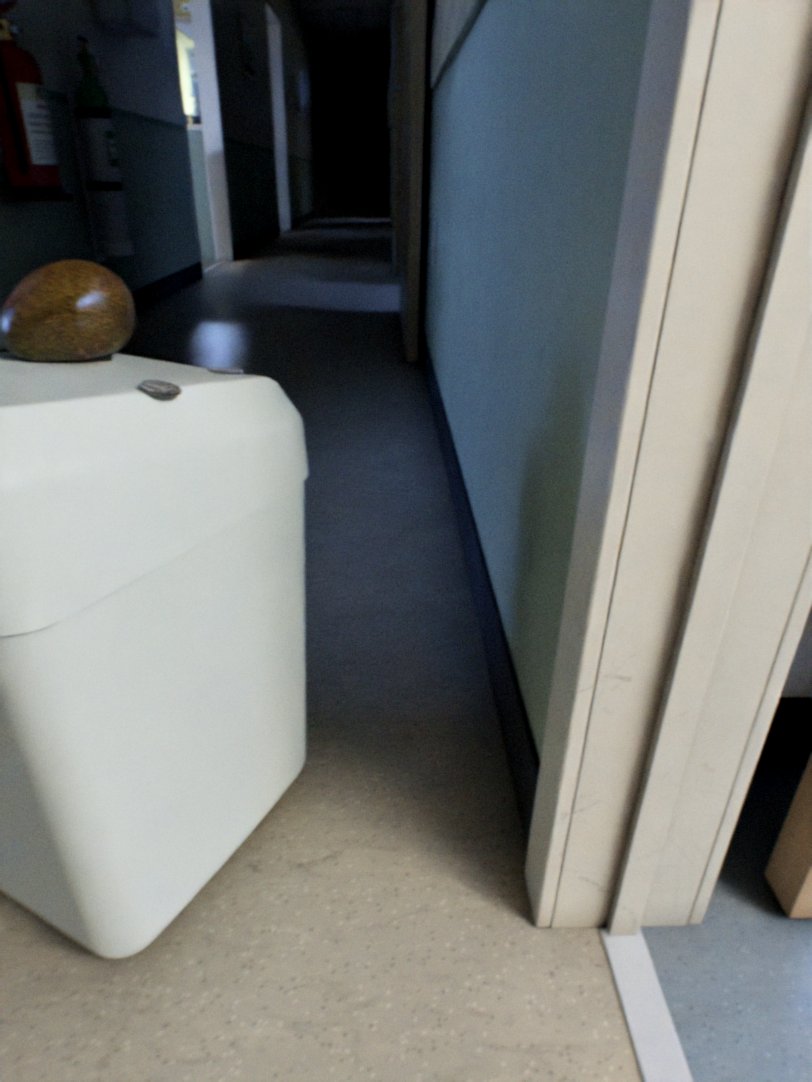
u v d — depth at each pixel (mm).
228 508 497
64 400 392
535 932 597
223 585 519
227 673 553
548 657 607
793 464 403
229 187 5169
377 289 4067
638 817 525
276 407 540
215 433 476
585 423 498
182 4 4632
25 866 533
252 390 525
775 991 557
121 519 414
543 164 629
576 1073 503
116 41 2976
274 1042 518
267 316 3215
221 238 5205
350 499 1397
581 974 566
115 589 421
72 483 381
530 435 683
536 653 655
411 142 2103
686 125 321
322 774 751
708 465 402
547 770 556
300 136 9625
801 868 583
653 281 353
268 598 580
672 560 431
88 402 403
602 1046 519
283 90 7973
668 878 574
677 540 424
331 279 4433
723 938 595
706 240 345
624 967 569
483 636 955
